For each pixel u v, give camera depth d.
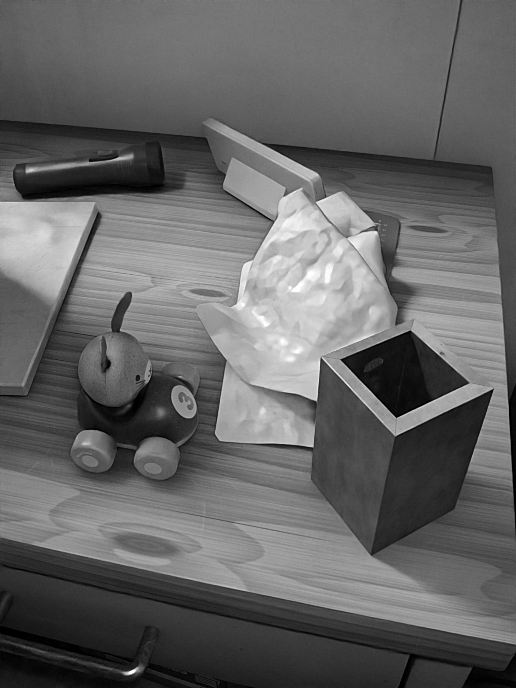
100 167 0.751
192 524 0.449
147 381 0.467
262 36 0.783
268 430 0.501
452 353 0.400
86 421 0.483
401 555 0.431
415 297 0.627
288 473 0.480
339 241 0.572
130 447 0.484
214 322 0.556
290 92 0.819
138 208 0.746
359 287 0.569
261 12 0.765
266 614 0.427
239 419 0.509
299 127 0.846
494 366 0.558
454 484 0.430
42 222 0.702
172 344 0.581
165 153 0.843
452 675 0.470
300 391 0.499
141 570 0.427
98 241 0.698
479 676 1.198
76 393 0.538
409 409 0.447
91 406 0.479
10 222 0.702
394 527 0.422
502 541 0.437
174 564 0.427
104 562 0.431
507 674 1.193
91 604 0.504
